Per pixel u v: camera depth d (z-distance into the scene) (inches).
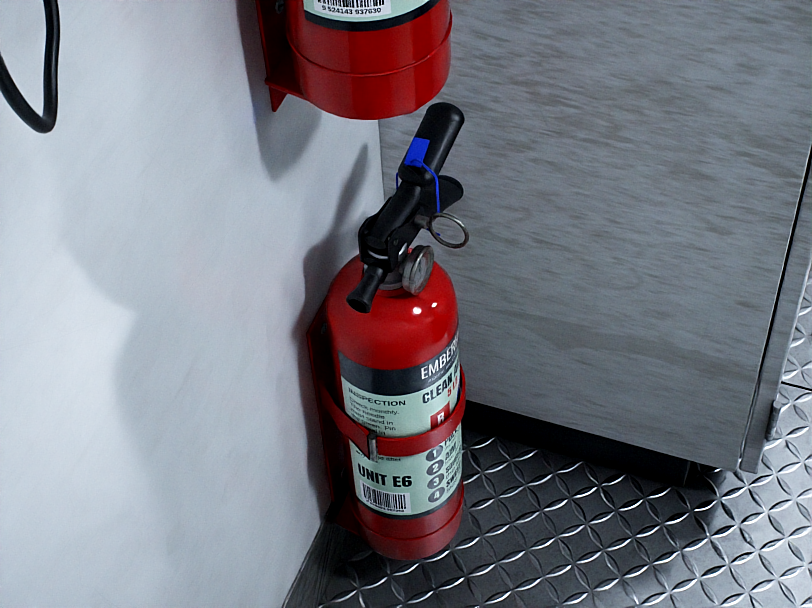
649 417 50.15
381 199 46.54
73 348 28.66
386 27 31.32
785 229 41.29
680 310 45.48
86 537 31.30
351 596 50.70
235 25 32.45
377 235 38.45
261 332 38.77
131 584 34.30
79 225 27.71
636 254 44.33
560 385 50.68
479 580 50.90
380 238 38.39
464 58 40.99
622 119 40.49
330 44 31.81
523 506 52.94
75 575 31.22
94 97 27.10
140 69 28.60
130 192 29.44
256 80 34.36
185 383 34.57
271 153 36.39
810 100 37.62
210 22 31.17
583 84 40.07
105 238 28.86
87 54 26.48
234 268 35.83
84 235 28.00
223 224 34.50
